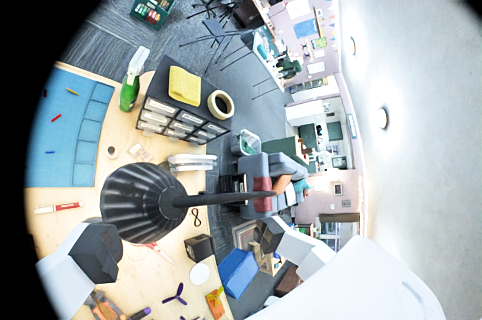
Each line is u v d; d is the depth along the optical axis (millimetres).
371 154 2439
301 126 5671
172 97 189
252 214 1562
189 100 232
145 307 167
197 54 946
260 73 2550
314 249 59
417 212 920
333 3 1046
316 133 5379
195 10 618
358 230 3241
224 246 1480
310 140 5515
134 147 221
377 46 850
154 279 231
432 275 532
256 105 2403
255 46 1060
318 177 3741
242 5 1094
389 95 1110
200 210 468
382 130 1637
